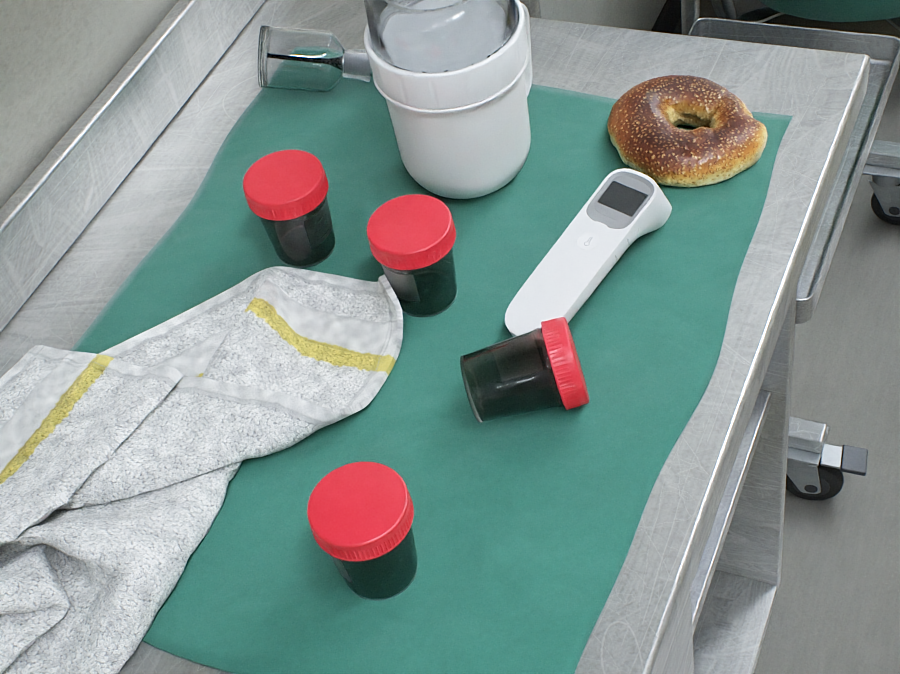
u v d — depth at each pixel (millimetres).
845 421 1799
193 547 764
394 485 702
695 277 856
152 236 962
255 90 1056
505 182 925
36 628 738
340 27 1094
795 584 1653
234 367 832
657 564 725
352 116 1016
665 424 783
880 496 1716
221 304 899
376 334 860
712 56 999
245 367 833
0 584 732
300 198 864
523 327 823
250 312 848
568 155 951
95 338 900
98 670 719
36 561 752
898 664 1569
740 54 995
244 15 1108
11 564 757
